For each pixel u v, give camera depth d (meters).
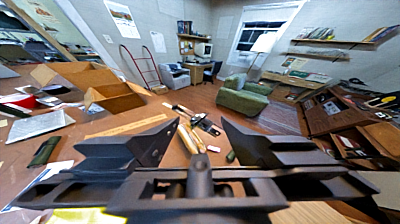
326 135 1.145
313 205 0.292
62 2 0.871
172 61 2.198
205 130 0.108
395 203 0.580
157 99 0.613
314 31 1.541
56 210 0.193
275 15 1.669
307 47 1.735
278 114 1.801
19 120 0.367
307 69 1.933
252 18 1.855
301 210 0.280
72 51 1.939
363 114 0.941
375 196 0.651
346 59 1.584
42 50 1.683
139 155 0.054
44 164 0.265
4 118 0.388
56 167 0.264
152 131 0.073
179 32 1.837
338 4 1.314
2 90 1.708
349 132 1.029
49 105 0.477
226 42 2.447
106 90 0.518
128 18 1.254
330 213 0.280
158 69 2.050
